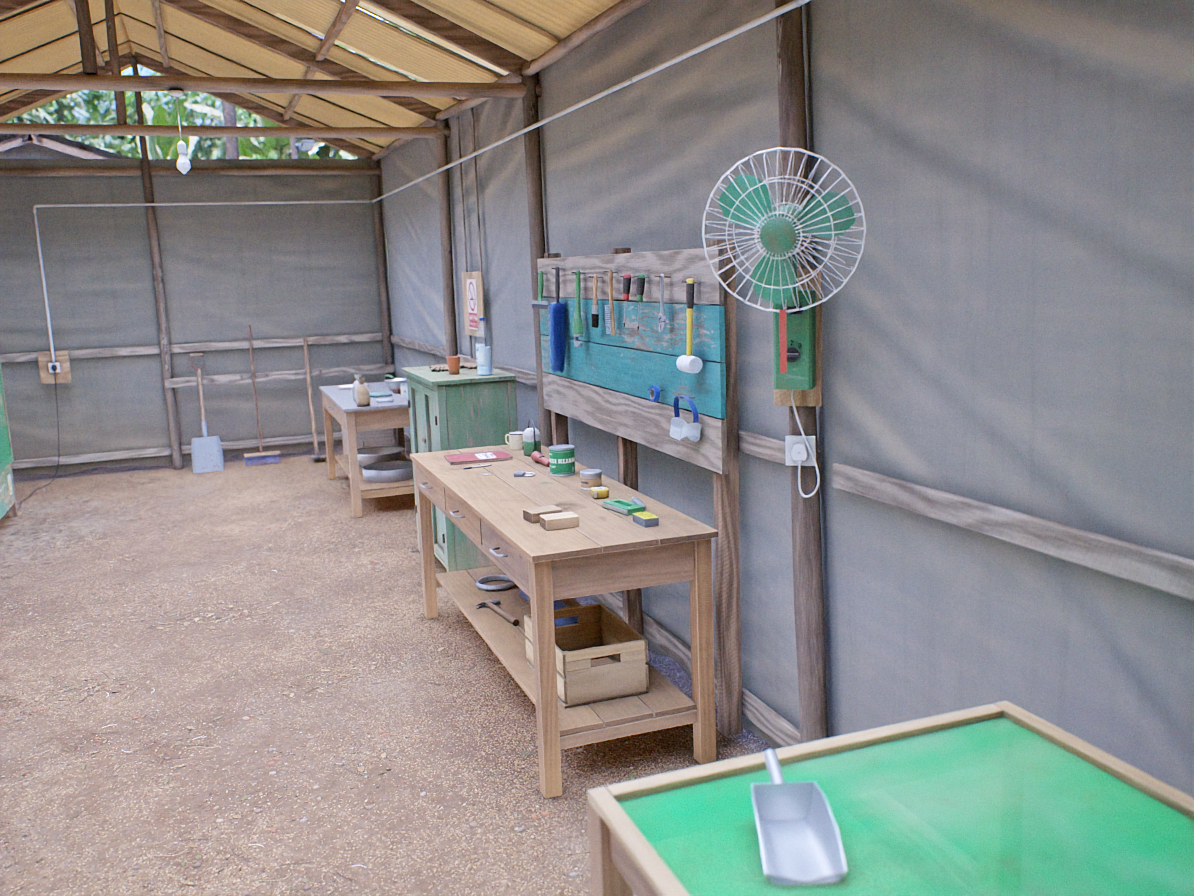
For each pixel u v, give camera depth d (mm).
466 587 5086
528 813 3388
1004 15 2314
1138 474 2103
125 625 5407
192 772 3763
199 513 7940
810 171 3099
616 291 4306
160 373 9750
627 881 1799
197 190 9640
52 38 7948
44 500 8645
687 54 3523
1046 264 2283
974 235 2485
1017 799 1852
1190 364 1965
